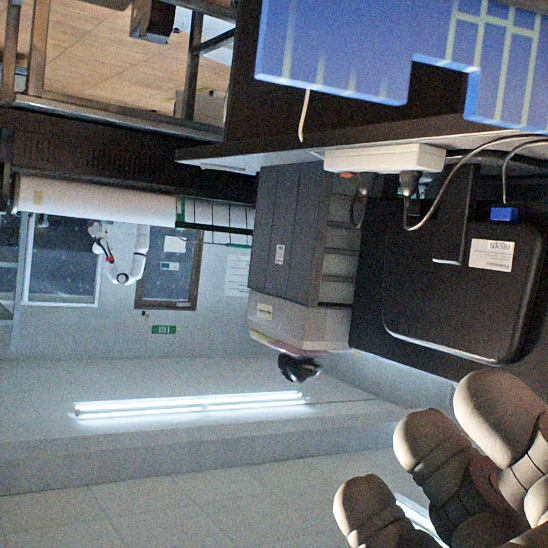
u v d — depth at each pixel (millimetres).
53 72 4137
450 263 916
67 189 1753
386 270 1031
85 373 6971
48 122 1699
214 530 3737
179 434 4650
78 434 5065
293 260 1224
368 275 1099
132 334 7907
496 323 845
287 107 1322
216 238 8384
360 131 922
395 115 1035
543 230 818
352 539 166
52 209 1751
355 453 5372
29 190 1700
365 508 165
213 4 1835
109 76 4062
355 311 1123
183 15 2643
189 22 2679
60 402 5838
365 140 911
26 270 7159
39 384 6342
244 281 8692
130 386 6654
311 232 1167
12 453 3946
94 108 1685
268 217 1342
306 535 3804
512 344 825
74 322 7495
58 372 6883
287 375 1231
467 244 894
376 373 7498
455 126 767
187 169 1906
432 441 160
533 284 812
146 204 1863
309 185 1188
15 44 1997
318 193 1154
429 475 158
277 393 6670
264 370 8141
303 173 1213
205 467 4622
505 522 143
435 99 961
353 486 171
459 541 147
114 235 7631
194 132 1815
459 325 897
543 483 126
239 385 7219
